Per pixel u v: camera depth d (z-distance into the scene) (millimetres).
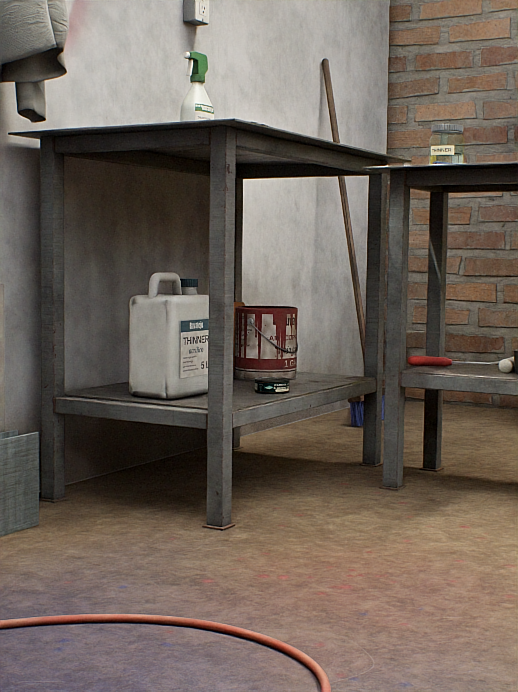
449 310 4188
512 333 4071
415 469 2893
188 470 2837
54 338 2418
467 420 3801
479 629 1640
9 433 2231
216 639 1581
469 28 4075
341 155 2634
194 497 2517
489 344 4115
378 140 4207
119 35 2728
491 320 4105
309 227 3722
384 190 2876
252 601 1759
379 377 2914
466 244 4135
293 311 2805
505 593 1820
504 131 4033
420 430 3562
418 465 2951
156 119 2889
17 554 2016
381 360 2920
